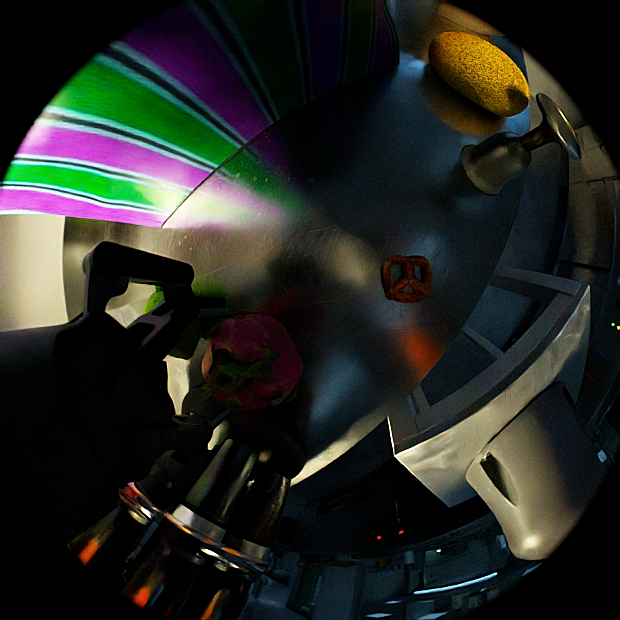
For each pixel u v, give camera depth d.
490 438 0.146
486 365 0.948
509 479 0.088
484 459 0.143
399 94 0.086
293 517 2.411
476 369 0.973
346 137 0.115
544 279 0.149
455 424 0.151
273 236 0.152
